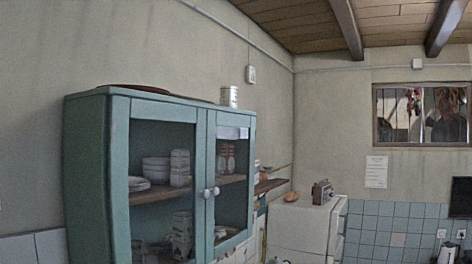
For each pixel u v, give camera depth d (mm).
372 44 2180
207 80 1425
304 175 2575
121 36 942
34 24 643
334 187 2405
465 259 1540
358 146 2307
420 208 1949
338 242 1879
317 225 1825
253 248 1882
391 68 2159
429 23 1566
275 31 2091
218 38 1514
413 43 2004
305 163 2577
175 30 1202
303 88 2624
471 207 1631
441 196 1851
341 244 2077
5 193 573
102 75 878
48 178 698
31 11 628
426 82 2018
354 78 2350
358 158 2300
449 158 1838
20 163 621
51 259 663
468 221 1680
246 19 1817
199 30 1360
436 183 1889
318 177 2497
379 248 2115
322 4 1566
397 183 2087
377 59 2232
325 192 1993
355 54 2138
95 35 842
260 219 1978
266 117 2088
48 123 705
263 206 1849
